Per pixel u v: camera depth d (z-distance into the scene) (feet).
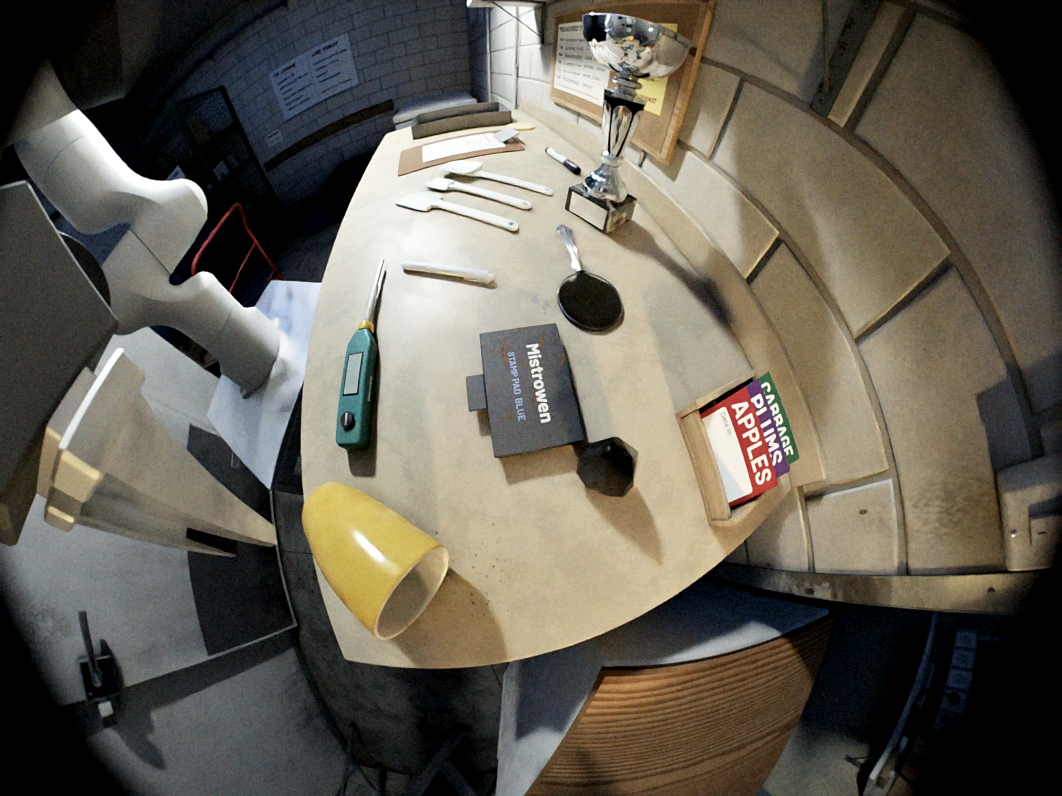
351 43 2.376
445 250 1.075
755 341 0.807
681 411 0.733
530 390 0.750
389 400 0.782
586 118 1.480
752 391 0.618
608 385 0.818
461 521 0.641
